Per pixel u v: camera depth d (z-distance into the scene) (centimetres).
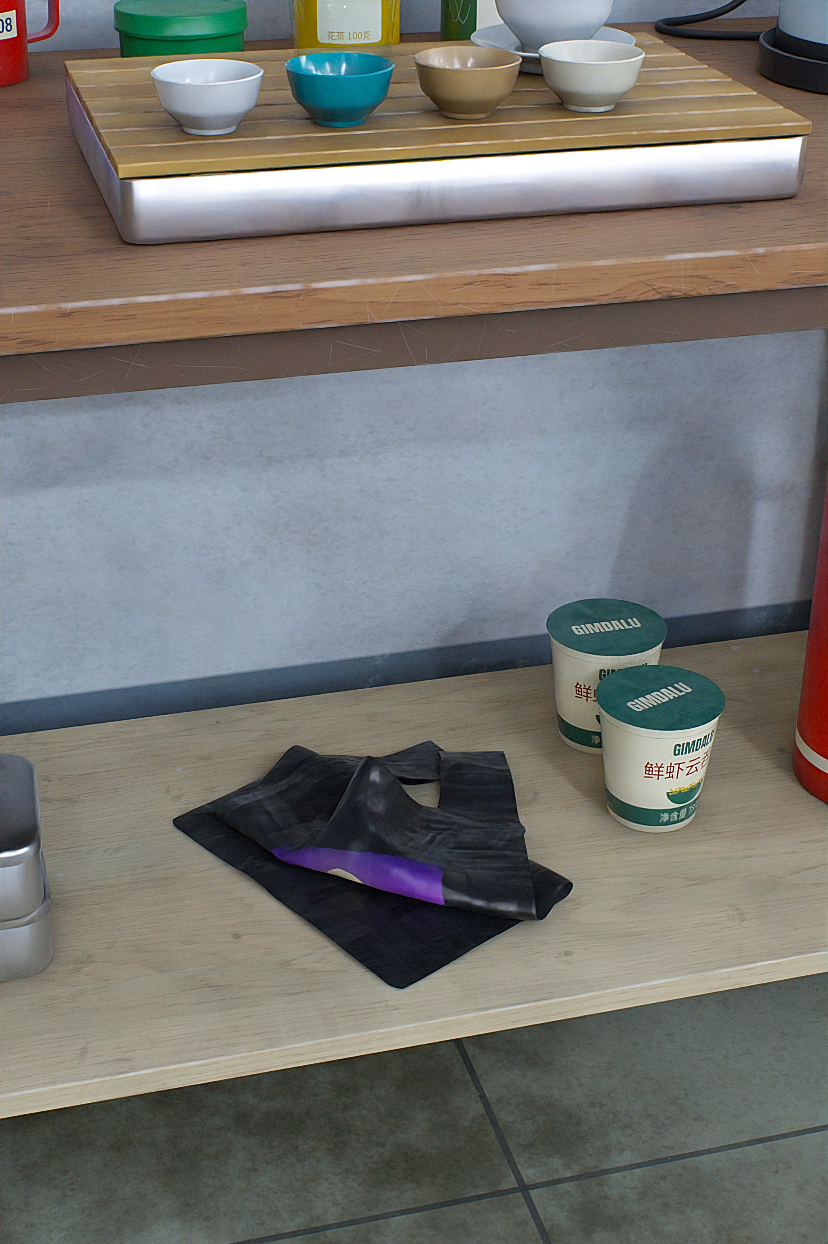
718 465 181.7
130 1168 144.4
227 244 102.9
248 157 101.9
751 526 186.0
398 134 106.1
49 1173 143.9
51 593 169.4
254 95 104.8
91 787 157.7
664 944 140.0
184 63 107.3
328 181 103.2
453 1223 139.8
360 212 104.5
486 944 139.9
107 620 172.1
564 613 162.7
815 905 144.3
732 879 147.1
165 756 162.0
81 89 115.3
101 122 108.1
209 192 101.8
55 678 173.4
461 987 135.5
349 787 147.1
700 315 108.3
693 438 179.6
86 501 166.2
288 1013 132.9
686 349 175.0
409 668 183.1
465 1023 133.2
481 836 148.8
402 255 101.4
